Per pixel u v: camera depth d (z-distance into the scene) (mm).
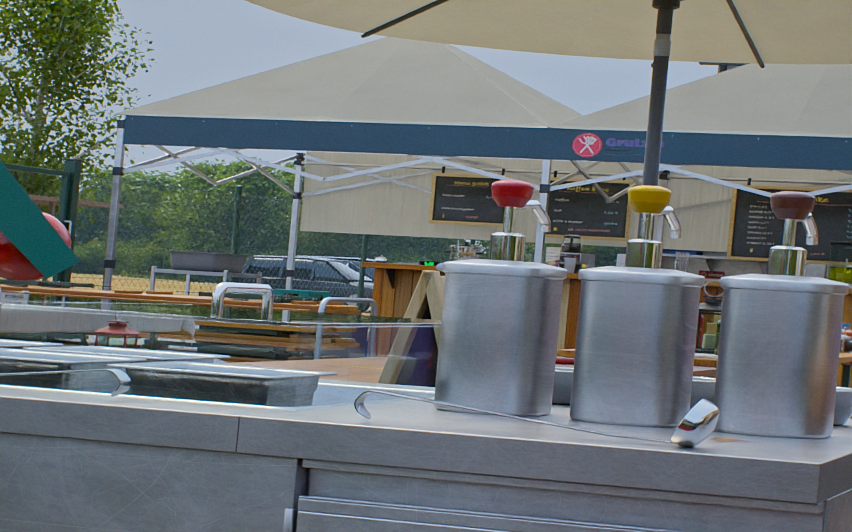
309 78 14308
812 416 1950
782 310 1951
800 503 1697
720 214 15728
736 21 7697
